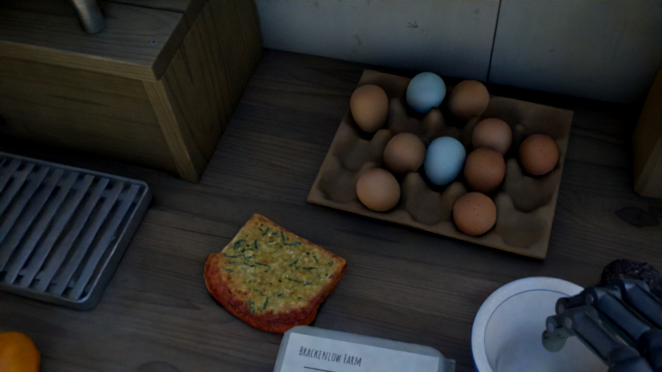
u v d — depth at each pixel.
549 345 0.460
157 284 0.700
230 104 0.817
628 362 0.380
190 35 0.683
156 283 0.700
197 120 0.736
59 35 0.650
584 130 0.794
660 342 0.392
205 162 0.778
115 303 0.689
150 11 0.665
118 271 0.711
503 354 0.594
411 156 0.718
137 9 0.667
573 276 0.684
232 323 0.671
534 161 0.713
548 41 0.773
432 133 0.784
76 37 0.647
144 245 0.728
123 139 0.752
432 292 0.681
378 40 0.839
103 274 0.687
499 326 0.564
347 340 0.575
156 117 0.702
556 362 0.597
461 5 0.765
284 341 0.577
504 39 0.787
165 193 0.767
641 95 0.799
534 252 0.678
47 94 0.722
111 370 0.648
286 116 0.826
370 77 0.829
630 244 0.703
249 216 0.744
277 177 0.773
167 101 0.666
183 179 0.775
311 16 0.837
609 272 0.641
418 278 0.691
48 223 0.727
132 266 0.713
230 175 0.778
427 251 0.708
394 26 0.815
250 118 0.827
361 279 0.693
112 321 0.678
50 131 0.780
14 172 0.772
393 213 0.712
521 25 0.765
